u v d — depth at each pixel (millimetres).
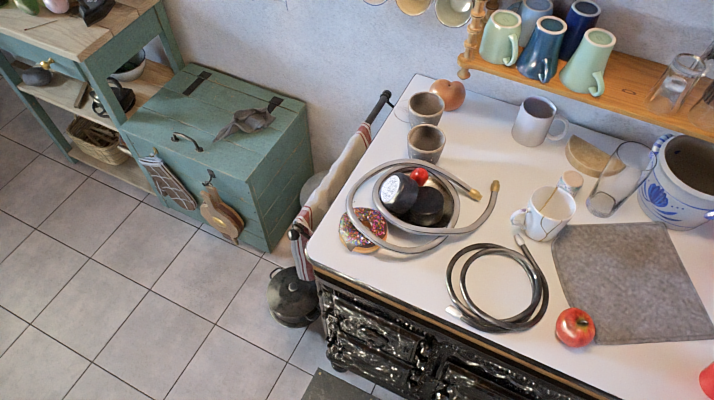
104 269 1826
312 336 1676
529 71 951
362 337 1100
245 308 1736
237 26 1499
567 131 1108
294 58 1492
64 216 1967
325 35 1361
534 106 1140
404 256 979
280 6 1355
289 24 1392
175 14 1593
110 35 1398
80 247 1882
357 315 1051
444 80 1183
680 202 934
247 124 1531
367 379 1475
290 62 1514
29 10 1403
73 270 1824
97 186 2057
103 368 1613
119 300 1753
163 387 1576
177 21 1616
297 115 1576
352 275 955
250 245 1887
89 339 1669
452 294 918
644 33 962
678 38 940
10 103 2355
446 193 1053
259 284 1790
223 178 1496
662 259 969
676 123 888
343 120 1614
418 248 945
